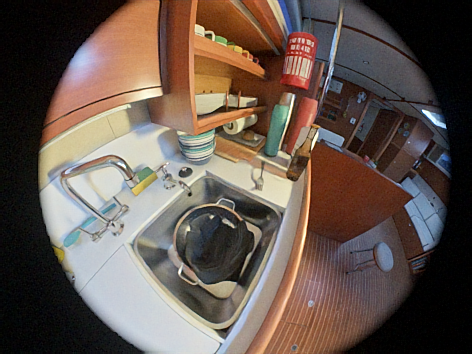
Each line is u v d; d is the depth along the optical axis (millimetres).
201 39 124
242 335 76
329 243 944
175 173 379
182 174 368
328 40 488
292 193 364
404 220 780
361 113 1411
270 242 245
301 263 806
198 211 370
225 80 541
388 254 380
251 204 371
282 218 305
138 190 275
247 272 255
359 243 877
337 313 347
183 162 434
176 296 123
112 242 144
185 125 226
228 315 121
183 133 374
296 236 237
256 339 66
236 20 145
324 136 2060
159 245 266
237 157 478
